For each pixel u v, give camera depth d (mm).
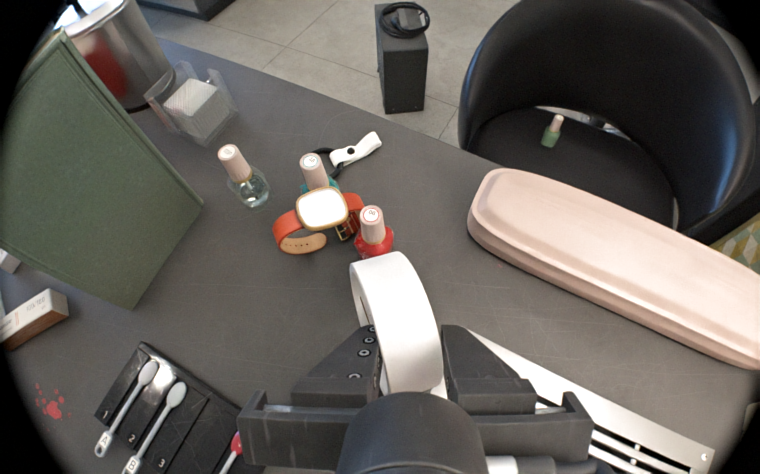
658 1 531
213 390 273
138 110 421
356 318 305
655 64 605
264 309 310
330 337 298
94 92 209
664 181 706
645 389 272
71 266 236
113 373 285
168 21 1796
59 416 265
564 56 664
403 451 104
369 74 1532
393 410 124
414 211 351
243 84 437
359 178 369
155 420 259
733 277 249
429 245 334
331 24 1707
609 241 266
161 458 244
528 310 305
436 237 338
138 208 280
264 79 440
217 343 297
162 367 275
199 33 1722
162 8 1843
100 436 261
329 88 1498
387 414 123
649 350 286
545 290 313
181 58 468
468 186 363
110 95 223
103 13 313
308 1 1811
